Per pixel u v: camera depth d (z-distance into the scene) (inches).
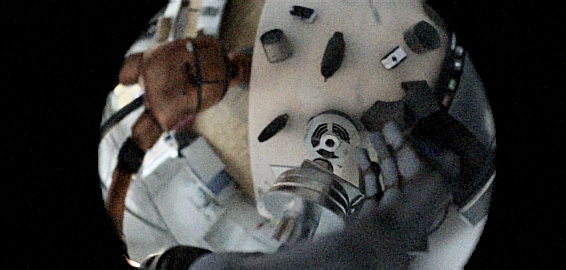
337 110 10.63
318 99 10.74
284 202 4.37
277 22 6.69
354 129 8.80
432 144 5.02
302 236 3.72
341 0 3.50
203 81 9.79
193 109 11.90
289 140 15.20
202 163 98.13
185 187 115.07
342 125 9.06
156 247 30.69
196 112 13.12
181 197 103.01
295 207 4.27
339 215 3.68
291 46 8.22
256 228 113.72
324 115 9.20
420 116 4.87
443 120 3.81
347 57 7.27
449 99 2.84
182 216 87.59
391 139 2.07
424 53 3.28
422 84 3.54
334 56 6.10
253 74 11.37
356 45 6.24
